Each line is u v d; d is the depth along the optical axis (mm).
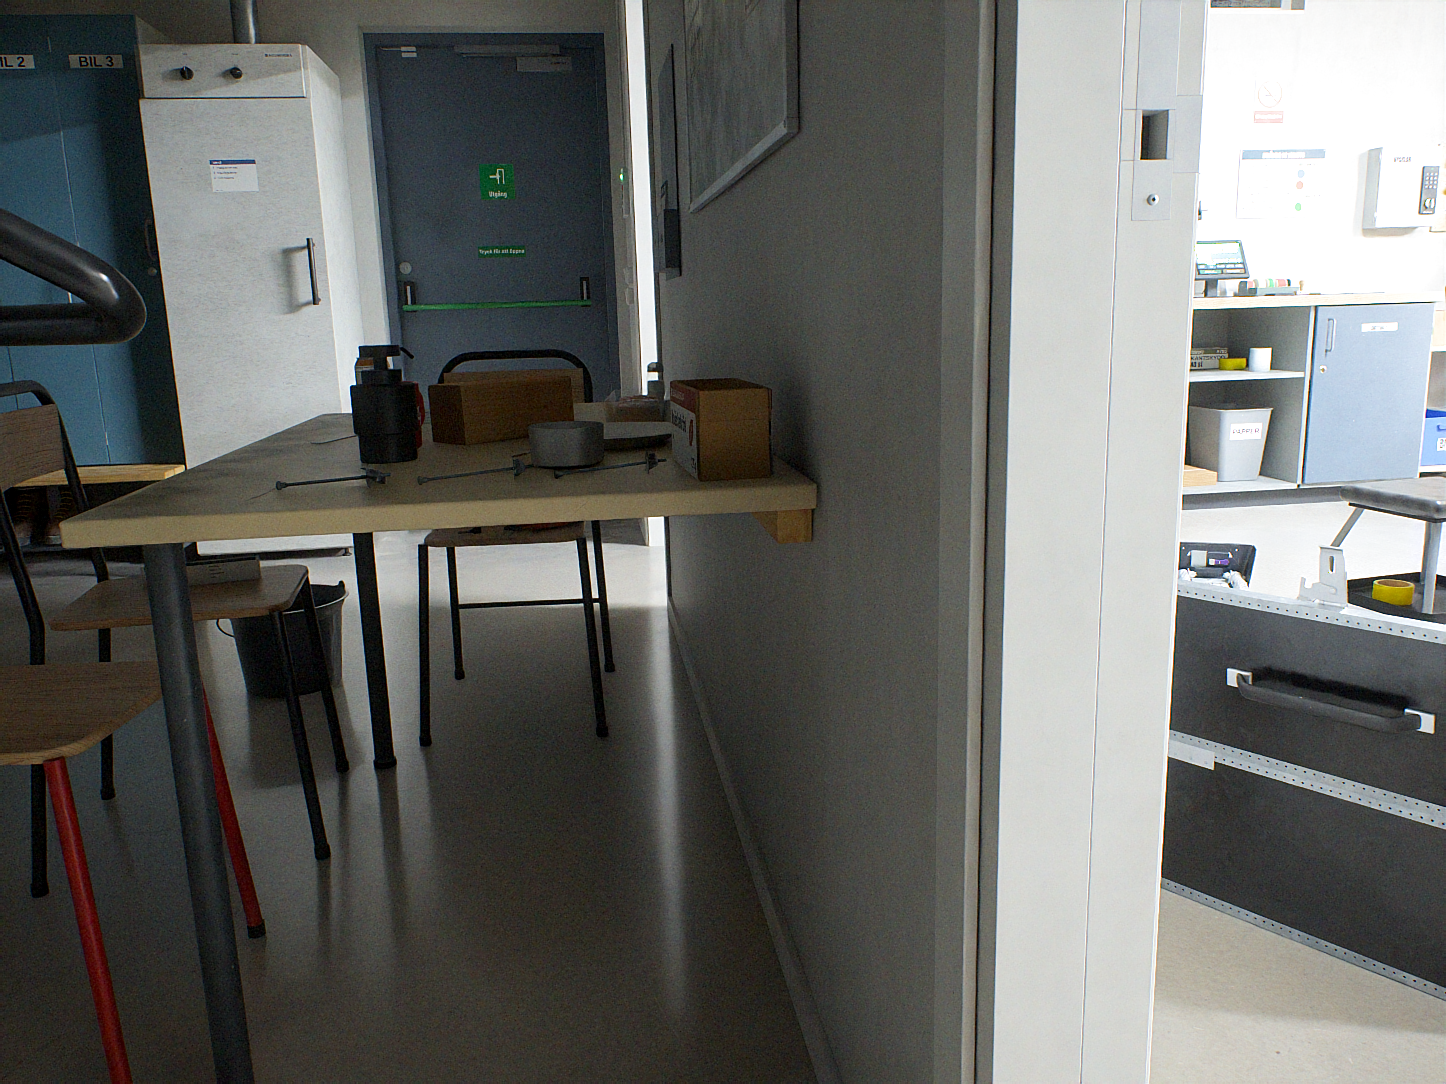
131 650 3236
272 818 2115
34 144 4035
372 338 4801
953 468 736
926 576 847
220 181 4048
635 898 1788
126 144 4074
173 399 4272
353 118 4616
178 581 1179
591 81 4886
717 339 1990
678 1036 1446
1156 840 755
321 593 2988
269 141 4043
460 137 4862
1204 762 1678
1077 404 673
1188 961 1574
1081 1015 762
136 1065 1422
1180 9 645
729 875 1851
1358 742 1484
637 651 3079
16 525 4167
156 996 1566
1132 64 648
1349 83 5136
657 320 3231
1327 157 5193
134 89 4041
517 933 1697
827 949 1308
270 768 2352
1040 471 679
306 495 1213
